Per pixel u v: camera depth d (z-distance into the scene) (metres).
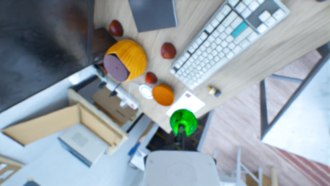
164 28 0.472
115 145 1.014
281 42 0.358
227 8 0.343
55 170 1.250
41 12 0.246
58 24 0.288
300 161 1.438
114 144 1.014
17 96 0.327
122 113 1.046
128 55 0.510
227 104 1.439
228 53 0.409
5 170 0.922
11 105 0.331
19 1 0.211
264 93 0.755
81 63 0.443
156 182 0.164
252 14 0.337
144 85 0.711
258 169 1.837
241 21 0.347
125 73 0.533
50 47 0.310
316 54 0.885
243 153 1.783
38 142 1.057
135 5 0.470
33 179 1.159
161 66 0.593
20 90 0.323
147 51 0.580
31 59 0.292
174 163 0.189
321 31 0.313
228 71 0.470
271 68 0.404
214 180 0.166
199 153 0.206
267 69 0.411
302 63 0.946
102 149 1.125
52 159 1.279
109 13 0.553
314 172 1.440
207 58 0.449
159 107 0.781
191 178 0.168
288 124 0.460
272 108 1.238
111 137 1.006
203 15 0.403
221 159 2.098
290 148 0.513
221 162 2.147
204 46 0.428
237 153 1.839
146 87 0.712
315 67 0.359
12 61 0.263
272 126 0.495
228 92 0.518
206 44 0.420
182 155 0.202
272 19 0.320
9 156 0.869
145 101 0.810
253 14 0.336
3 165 0.853
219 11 0.364
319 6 0.293
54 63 0.351
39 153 1.210
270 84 1.124
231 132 1.656
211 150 2.077
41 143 1.110
